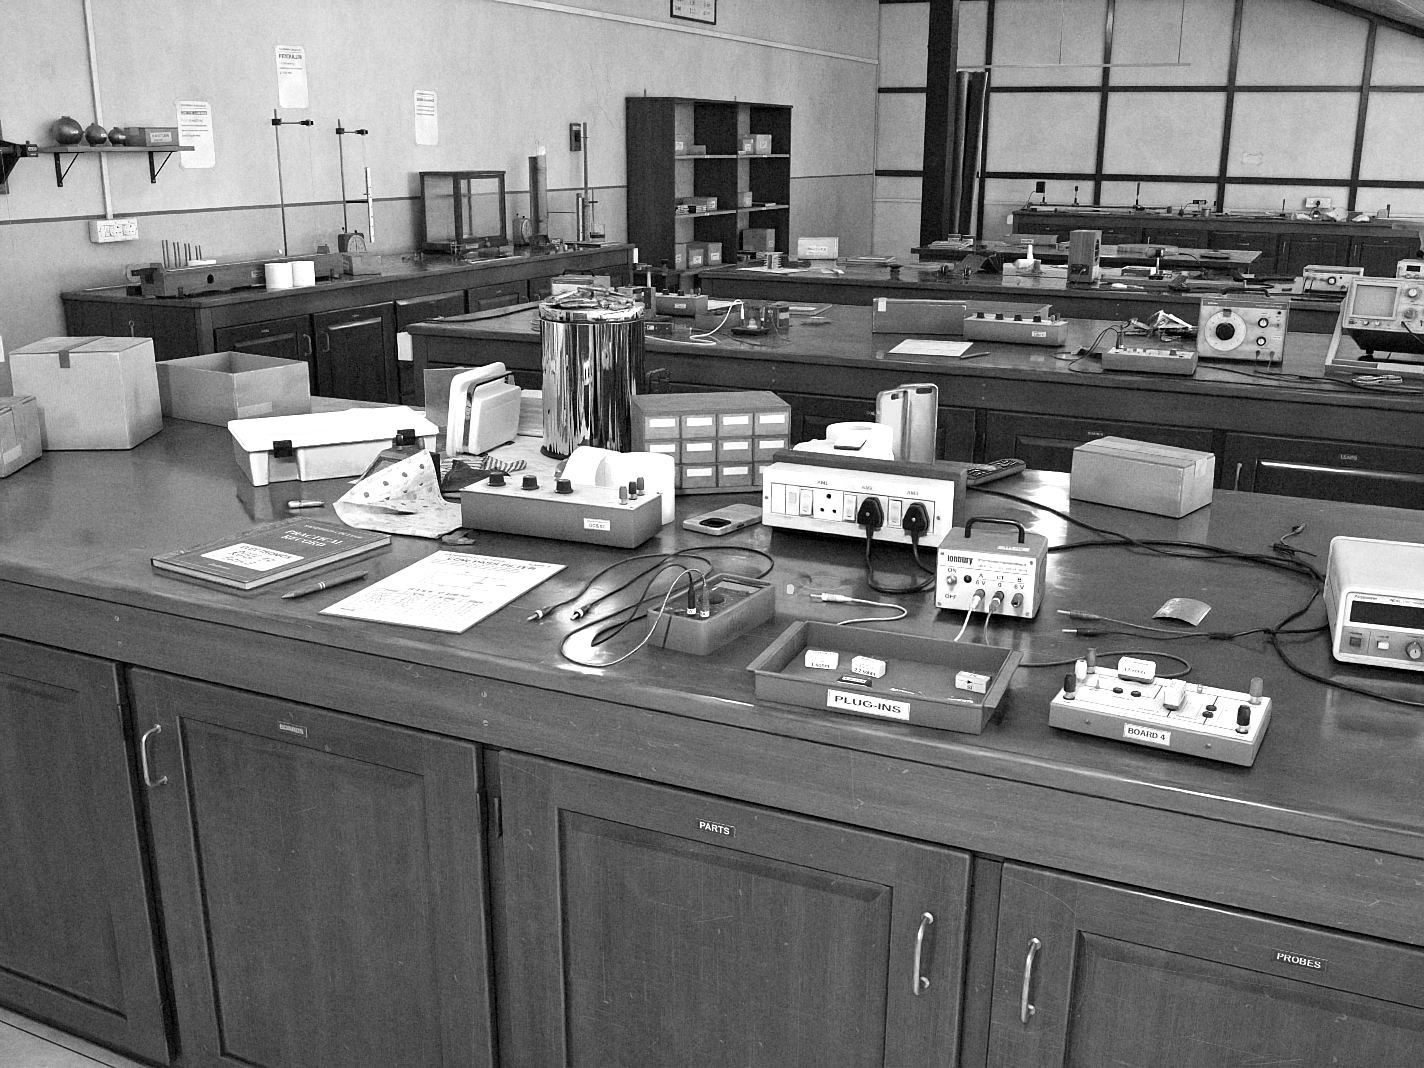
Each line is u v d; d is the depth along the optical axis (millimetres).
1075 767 1337
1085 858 1360
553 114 8866
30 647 1988
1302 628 1721
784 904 1526
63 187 5593
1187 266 8626
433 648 1649
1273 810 1259
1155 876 1333
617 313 2533
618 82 9563
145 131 5755
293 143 6768
